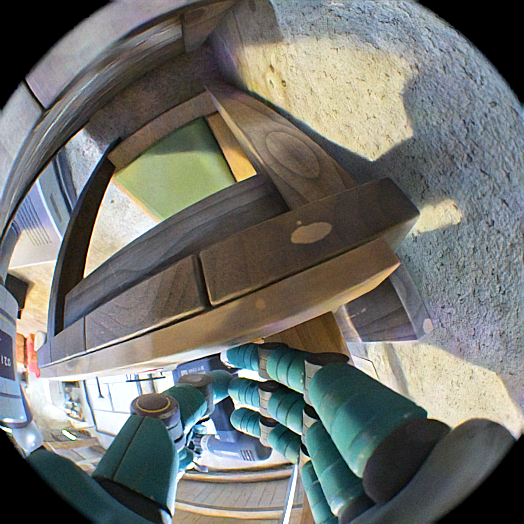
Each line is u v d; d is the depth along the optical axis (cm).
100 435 223.4
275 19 6.5
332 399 6.1
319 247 8.9
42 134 5.6
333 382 7.1
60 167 33.8
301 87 13.2
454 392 7.2
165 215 71.0
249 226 15.3
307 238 9.2
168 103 45.8
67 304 19.2
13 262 30.2
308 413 9.3
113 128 42.8
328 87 10.0
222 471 179.8
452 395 7.4
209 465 187.0
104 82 9.8
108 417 249.0
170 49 14.8
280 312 8.2
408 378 15.3
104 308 10.9
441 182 6.1
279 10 5.0
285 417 10.4
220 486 142.2
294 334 18.4
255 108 21.5
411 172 8.0
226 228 15.8
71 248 24.1
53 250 44.7
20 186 8.6
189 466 35.9
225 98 27.5
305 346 17.6
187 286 9.8
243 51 17.2
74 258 24.5
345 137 12.5
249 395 13.6
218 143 53.7
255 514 72.2
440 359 9.5
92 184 32.5
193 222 17.1
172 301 9.6
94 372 9.1
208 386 13.3
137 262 17.2
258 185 17.0
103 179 37.3
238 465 182.8
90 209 31.3
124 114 40.7
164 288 10.1
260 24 8.5
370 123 8.9
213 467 184.6
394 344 17.9
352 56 5.6
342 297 8.8
